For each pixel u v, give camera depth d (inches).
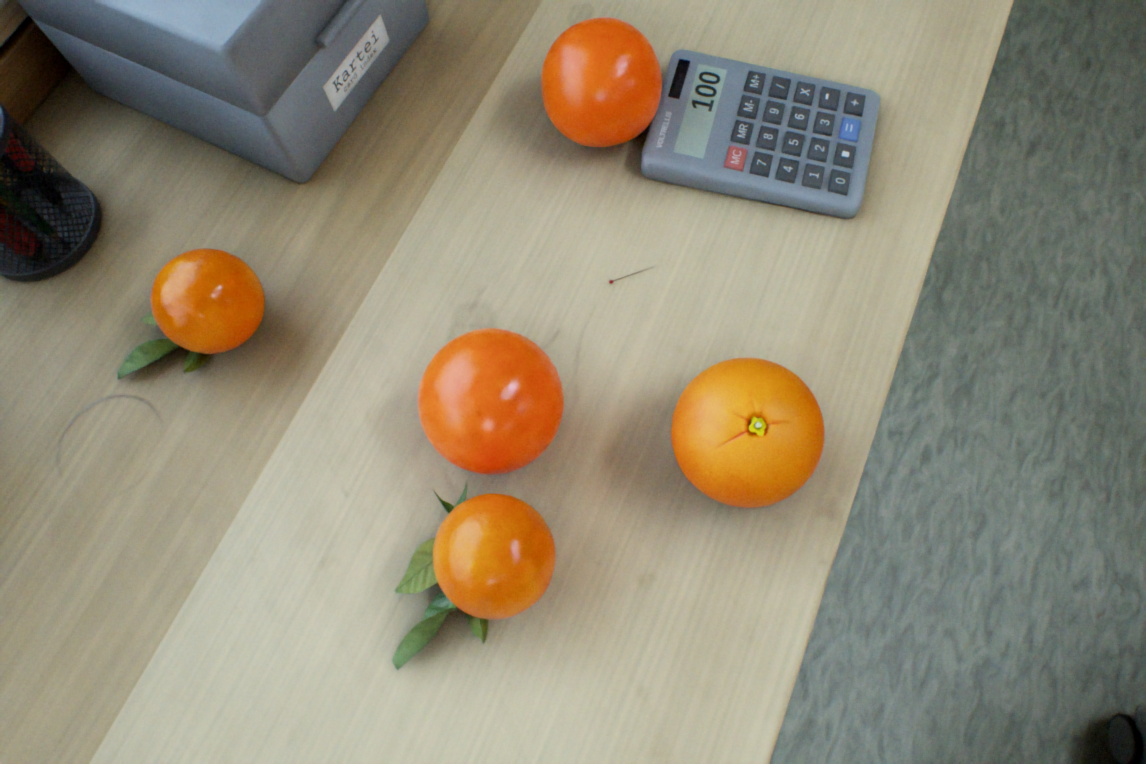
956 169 20.98
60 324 20.70
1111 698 47.88
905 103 21.86
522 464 17.05
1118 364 55.77
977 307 58.00
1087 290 58.02
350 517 18.33
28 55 22.61
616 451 18.57
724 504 17.96
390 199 21.61
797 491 17.98
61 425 19.61
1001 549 51.49
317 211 21.59
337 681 16.99
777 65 22.60
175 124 22.60
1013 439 54.17
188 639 17.49
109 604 17.88
